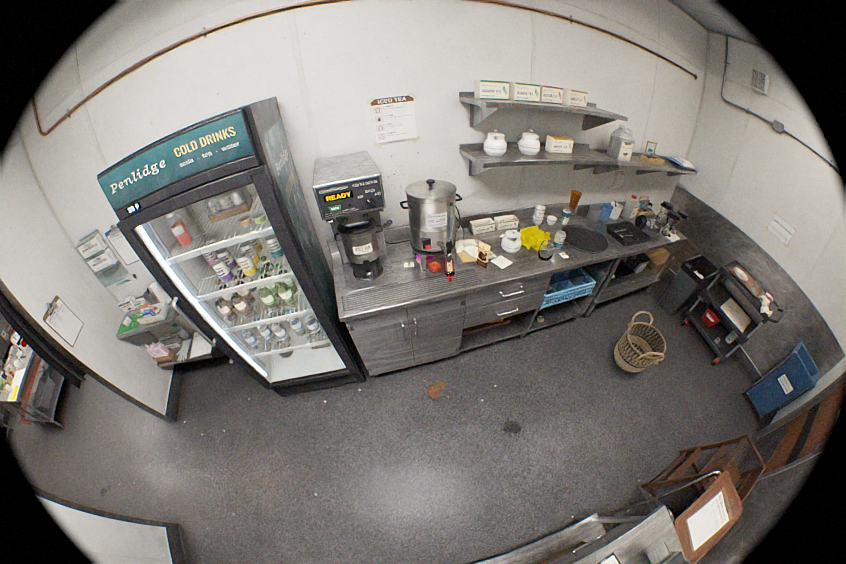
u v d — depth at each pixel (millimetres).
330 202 1079
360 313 1405
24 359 1078
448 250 1338
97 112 596
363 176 1038
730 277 1507
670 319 2233
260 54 816
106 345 1236
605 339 2172
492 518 1282
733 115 1070
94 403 1700
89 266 1169
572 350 2133
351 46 918
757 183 1160
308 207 1528
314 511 1342
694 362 1840
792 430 619
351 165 1153
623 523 697
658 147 1719
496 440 1677
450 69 1112
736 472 719
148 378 1601
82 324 1034
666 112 1440
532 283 1643
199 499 1276
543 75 1191
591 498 1262
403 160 1470
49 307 751
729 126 1181
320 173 1115
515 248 1633
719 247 1820
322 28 806
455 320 1709
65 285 918
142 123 803
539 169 1712
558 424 1702
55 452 1036
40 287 687
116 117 691
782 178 864
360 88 1103
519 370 2054
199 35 597
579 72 1181
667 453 1342
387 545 1183
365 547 1170
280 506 1345
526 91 1098
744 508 448
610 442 1529
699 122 1487
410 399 1948
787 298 1085
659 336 1780
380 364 1874
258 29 708
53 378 1580
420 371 2113
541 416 1765
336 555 1114
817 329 721
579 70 1169
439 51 1023
